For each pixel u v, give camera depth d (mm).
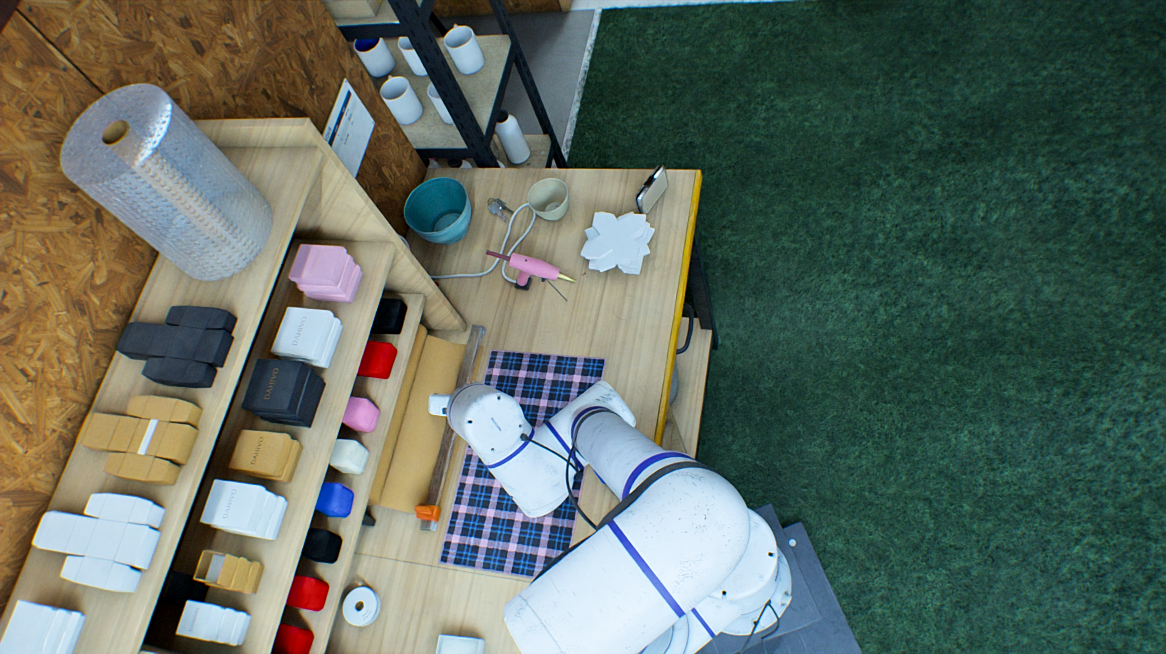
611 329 1851
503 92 2225
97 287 1225
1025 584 2235
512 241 2021
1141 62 2843
